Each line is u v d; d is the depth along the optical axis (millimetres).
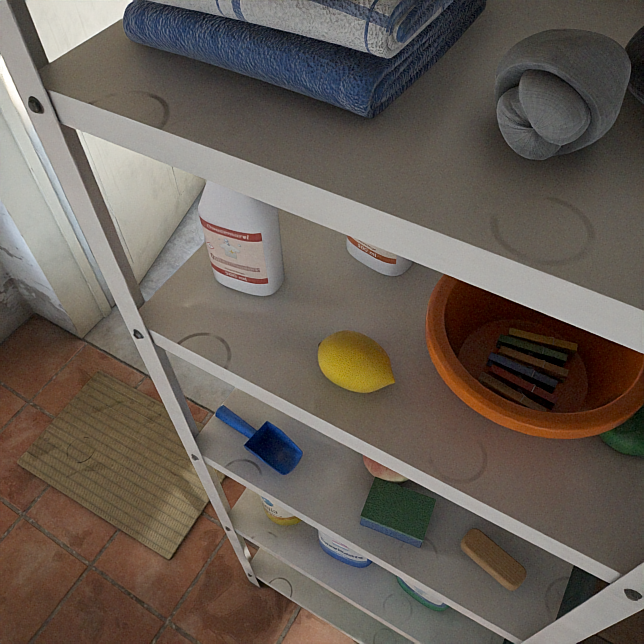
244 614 1577
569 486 544
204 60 432
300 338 656
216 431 965
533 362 607
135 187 2111
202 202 614
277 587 1505
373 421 591
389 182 356
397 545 846
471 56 445
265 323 670
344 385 586
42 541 1708
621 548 508
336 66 377
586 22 475
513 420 496
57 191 1801
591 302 306
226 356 644
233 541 1318
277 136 387
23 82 434
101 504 1762
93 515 1753
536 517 527
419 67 422
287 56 390
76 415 1951
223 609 1586
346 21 348
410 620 1108
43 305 2125
